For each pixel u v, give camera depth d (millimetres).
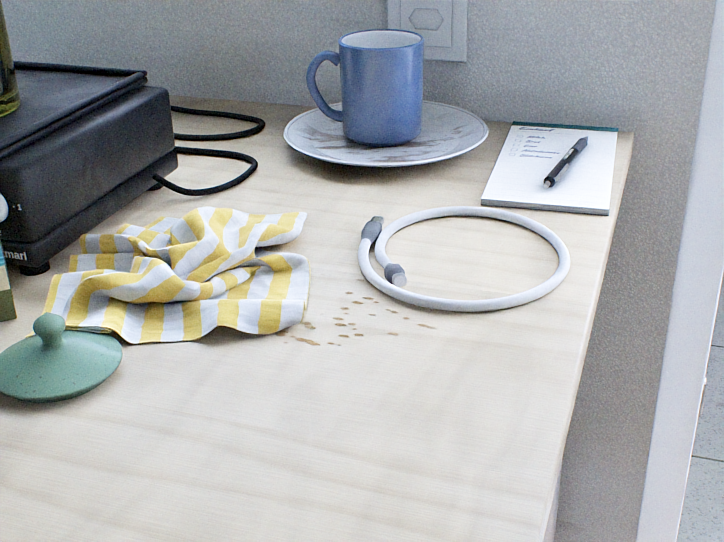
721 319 2083
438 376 555
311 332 604
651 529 1272
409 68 861
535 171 833
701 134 1018
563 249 687
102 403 538
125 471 483
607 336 1072
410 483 470
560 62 951
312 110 970
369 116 876
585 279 661
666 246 1001
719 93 994
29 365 544
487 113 999
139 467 485
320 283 664
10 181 637
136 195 777
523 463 482
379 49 844
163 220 766
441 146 893
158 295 619
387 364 568
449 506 454
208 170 869
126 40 1100
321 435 506
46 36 1132
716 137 1015
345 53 863
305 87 1053
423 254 702
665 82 927
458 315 619
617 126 961
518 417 517
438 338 594
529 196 782
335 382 552
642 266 1020
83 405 536
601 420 1124
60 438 509
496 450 492
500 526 441
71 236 697
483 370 560
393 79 858
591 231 733
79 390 536
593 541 1209
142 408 532
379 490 466
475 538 434
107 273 630
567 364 564
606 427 1126
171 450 498
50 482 476
